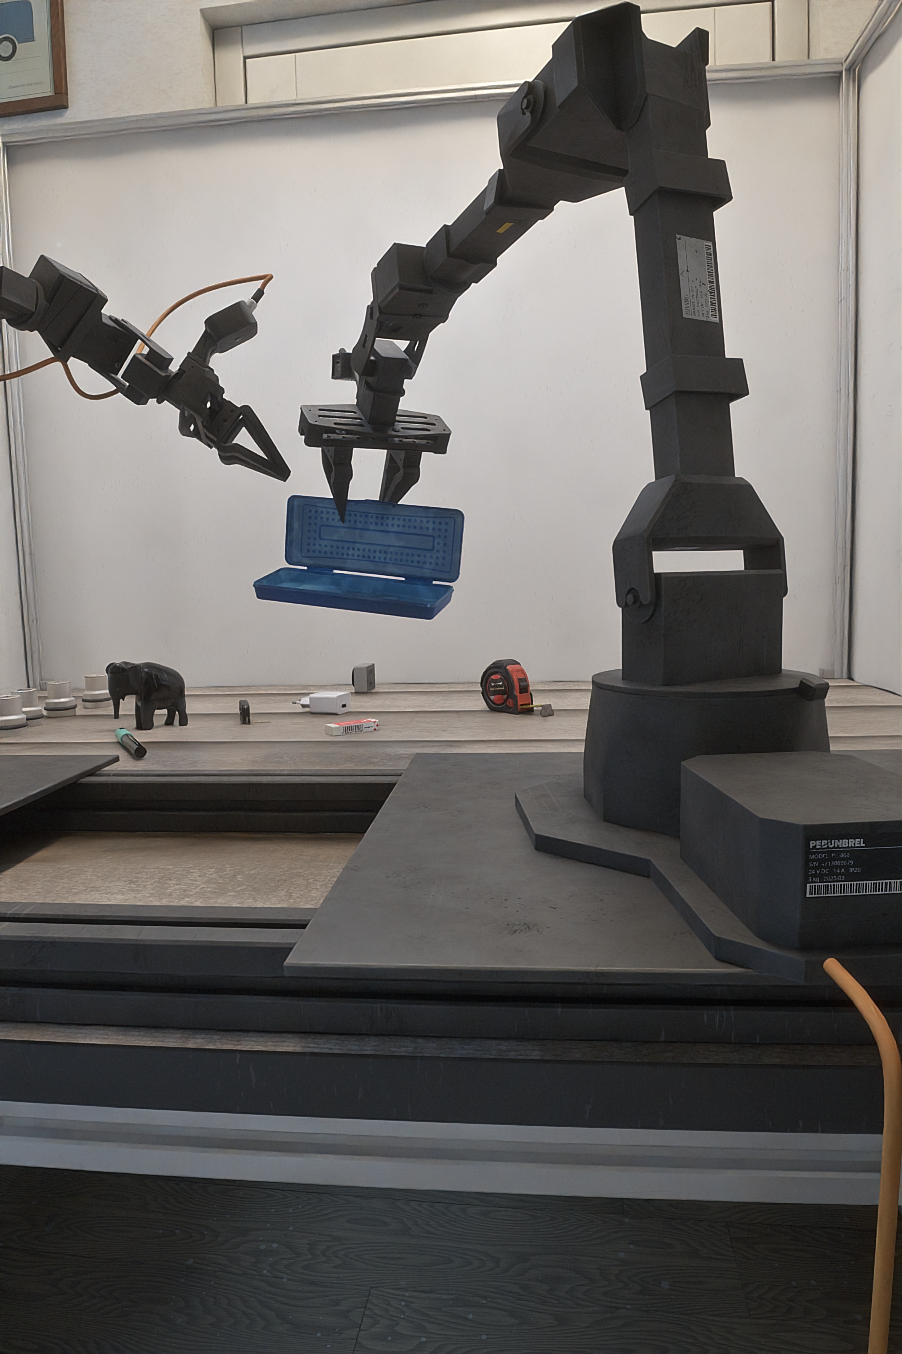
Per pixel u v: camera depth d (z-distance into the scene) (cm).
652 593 43.6
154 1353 112.7
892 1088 24.1
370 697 135.7
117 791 64.7
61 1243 132.6
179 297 147.9
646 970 30.4
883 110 122.8
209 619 154.5
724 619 45.7
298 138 142.6
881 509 128.6
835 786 33.8
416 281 68.6
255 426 84.6
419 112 140.2
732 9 146.7
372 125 141.4
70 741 104.1
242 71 160.0
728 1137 33.7
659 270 45.1
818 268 137.1
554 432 144.6
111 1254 130.3
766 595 46.9
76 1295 122.4
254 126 143.0
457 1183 35.1
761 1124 32.5
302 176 143.4
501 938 33.3
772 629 47.4
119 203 147.2
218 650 155.2
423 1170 35.2
